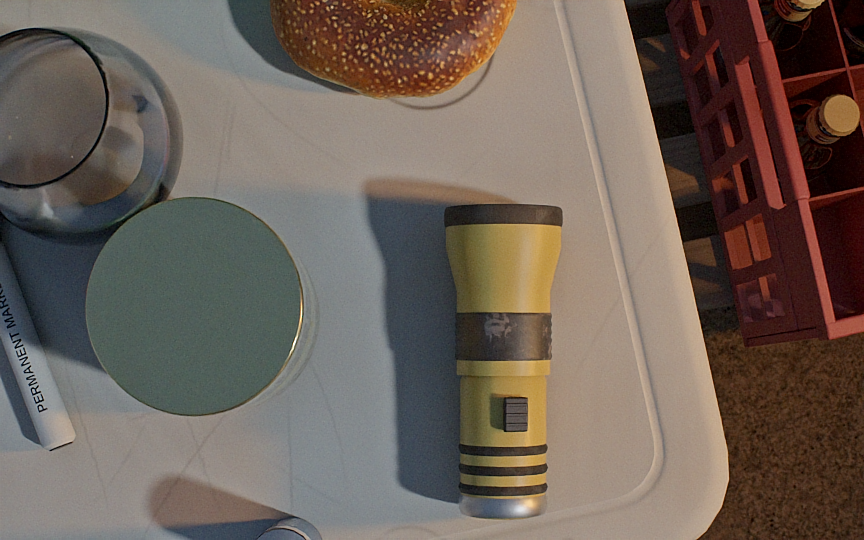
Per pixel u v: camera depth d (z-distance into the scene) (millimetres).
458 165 622
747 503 1343
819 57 1164
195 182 622
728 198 1219
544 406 589
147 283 534
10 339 601
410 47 596
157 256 535
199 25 627
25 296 618
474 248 578
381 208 621
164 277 534
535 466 581
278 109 624
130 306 533
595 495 611
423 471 612
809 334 998
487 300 579
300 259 613
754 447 1347
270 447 613
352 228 620
